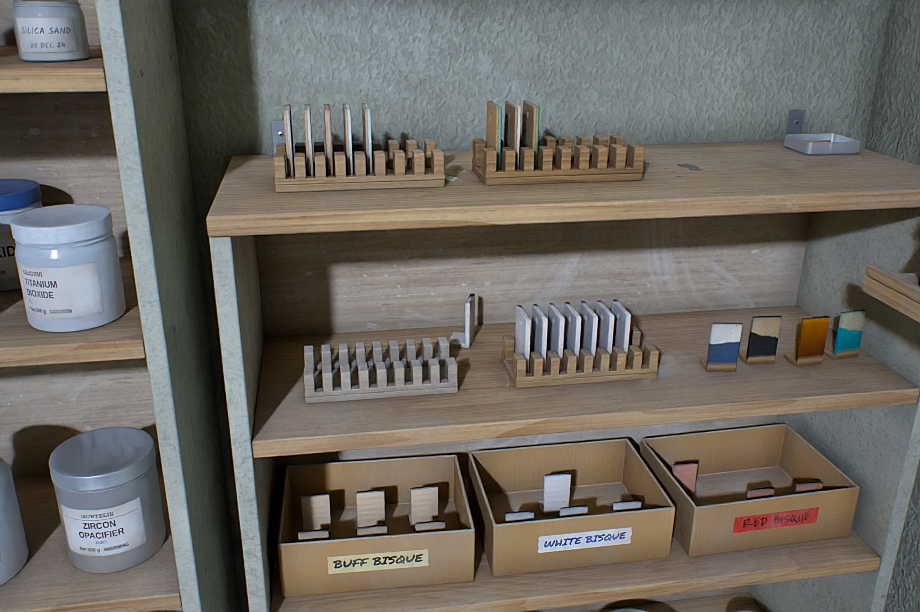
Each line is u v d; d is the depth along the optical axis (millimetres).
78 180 985
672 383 975
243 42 968
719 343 991
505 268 1117
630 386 967
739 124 1107
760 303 1203
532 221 803
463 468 1220
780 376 993
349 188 843
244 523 878
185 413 878
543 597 984
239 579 1234
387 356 1040
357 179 842
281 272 1067
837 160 999
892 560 1055
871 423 1058
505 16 1007
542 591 992
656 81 1067
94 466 901
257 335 993
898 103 1077
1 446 1089
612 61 1048
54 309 793
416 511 1084
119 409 1098
